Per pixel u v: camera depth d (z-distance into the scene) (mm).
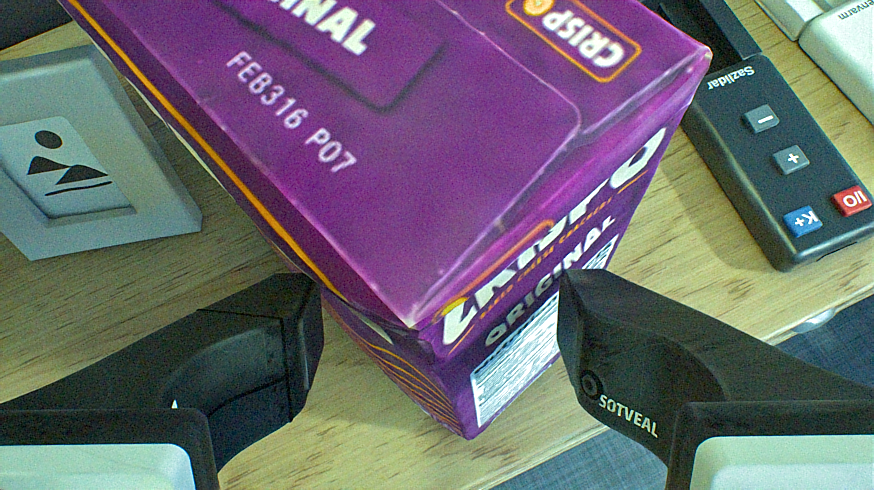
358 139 93
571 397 282
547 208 88
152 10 106
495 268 87
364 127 94
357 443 283
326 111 96
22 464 62
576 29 97
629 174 119
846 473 60
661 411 108
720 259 298
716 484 61
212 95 99
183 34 104
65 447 64
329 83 97
